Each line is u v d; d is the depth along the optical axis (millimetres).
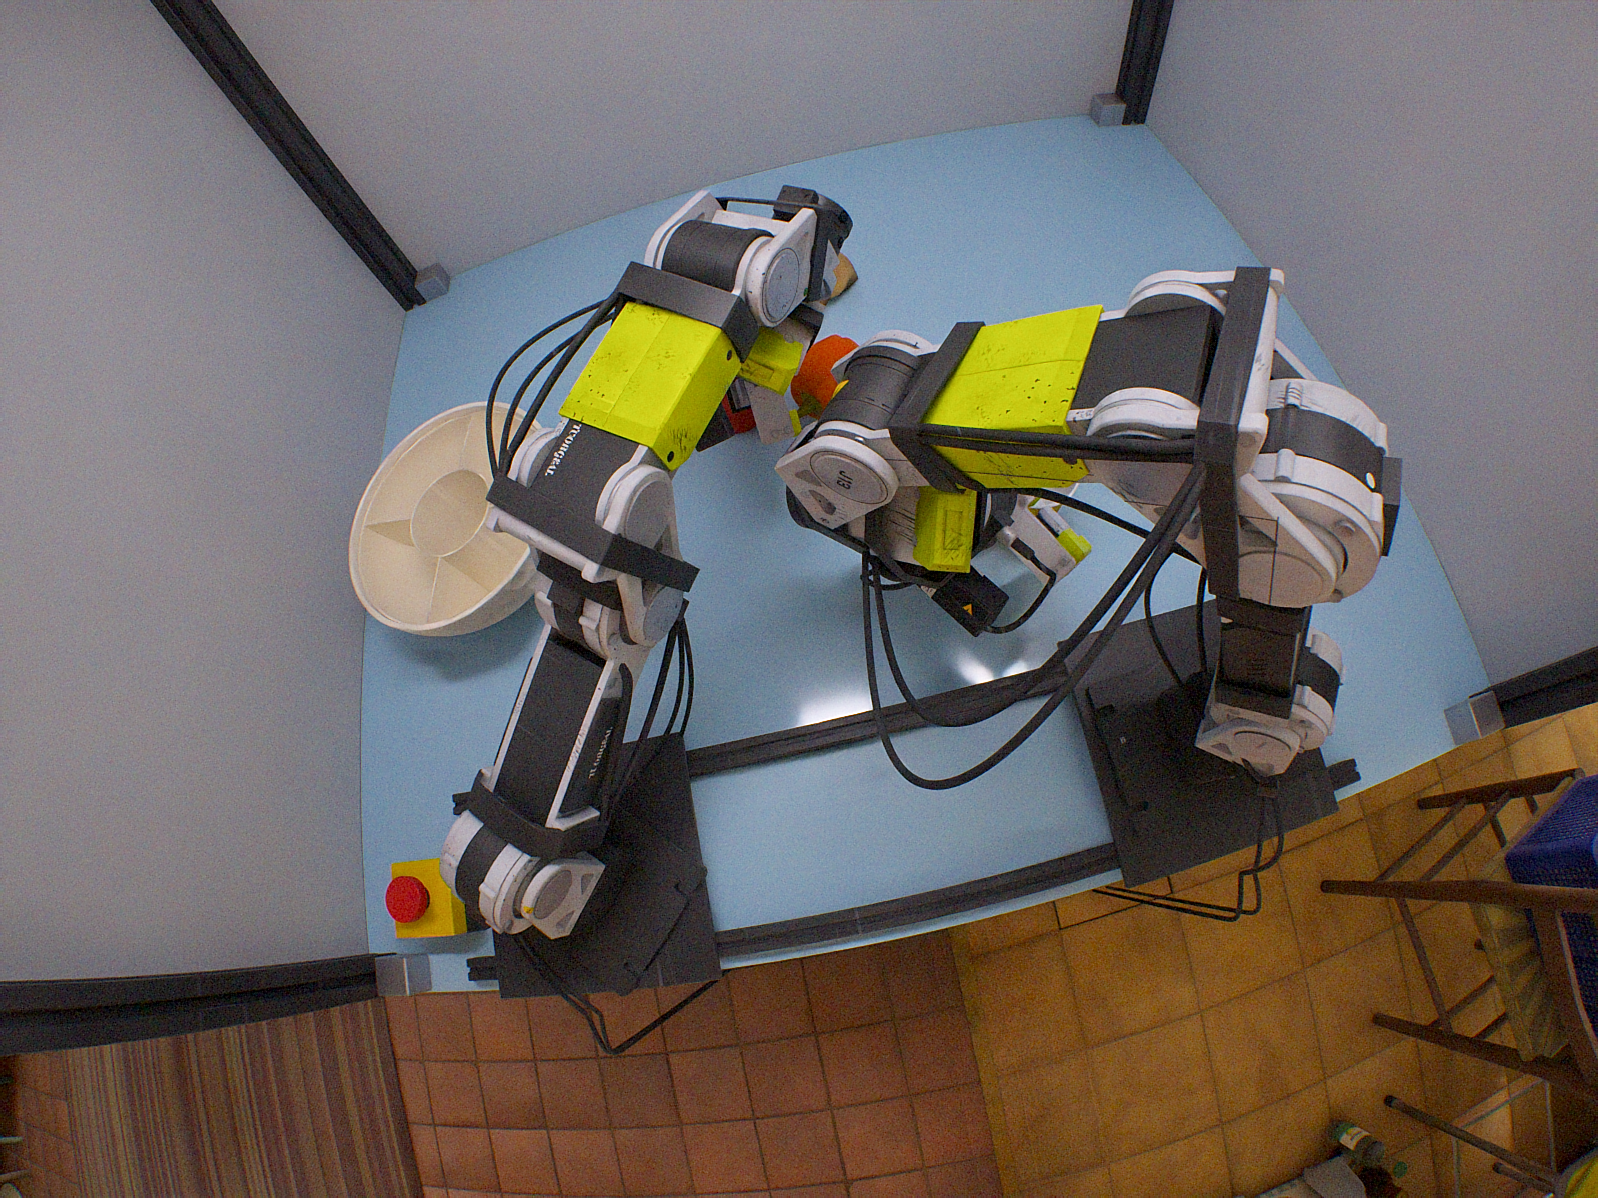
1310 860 1123
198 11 399
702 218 369
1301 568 197
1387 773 445
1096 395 214
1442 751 438
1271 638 260
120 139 364
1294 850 1139
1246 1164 929
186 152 446
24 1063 1401
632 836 513
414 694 633
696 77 682
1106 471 214
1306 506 186
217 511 487
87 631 339
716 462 664
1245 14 490
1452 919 992
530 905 366
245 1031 1353
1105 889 1199
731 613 604
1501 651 426
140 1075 1336
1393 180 412
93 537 354
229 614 484
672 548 361
